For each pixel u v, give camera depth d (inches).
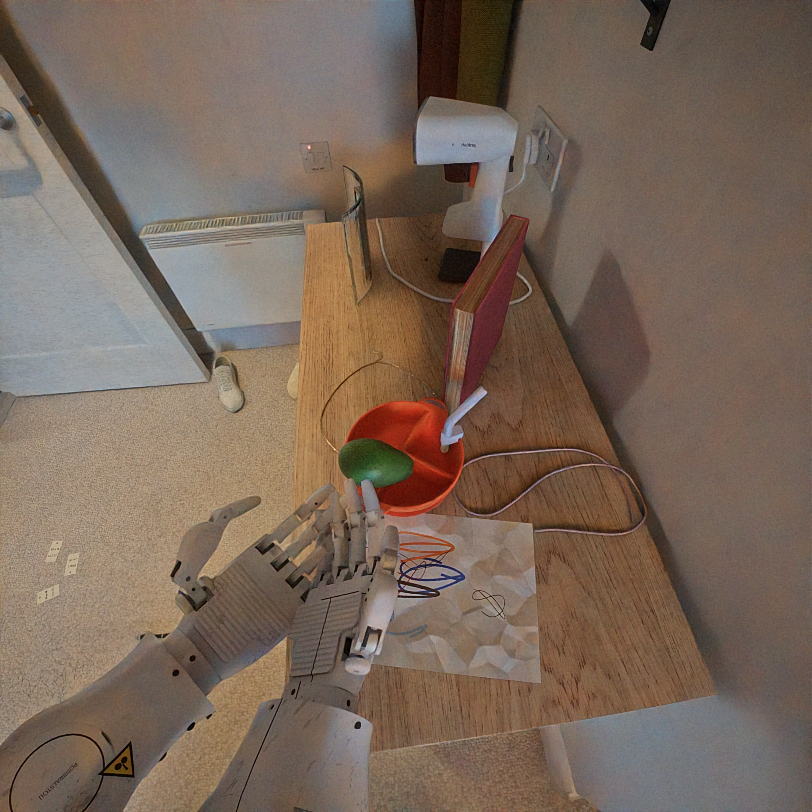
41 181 38.13
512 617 16.99
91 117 40.50
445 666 16.02
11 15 33.02
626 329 20.74
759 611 14.15
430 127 21.09
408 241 32.29
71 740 8.34
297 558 18.52
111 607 47.48
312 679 10.74
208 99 40.75
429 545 18.77
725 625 15.83
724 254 14.23
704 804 17.60
